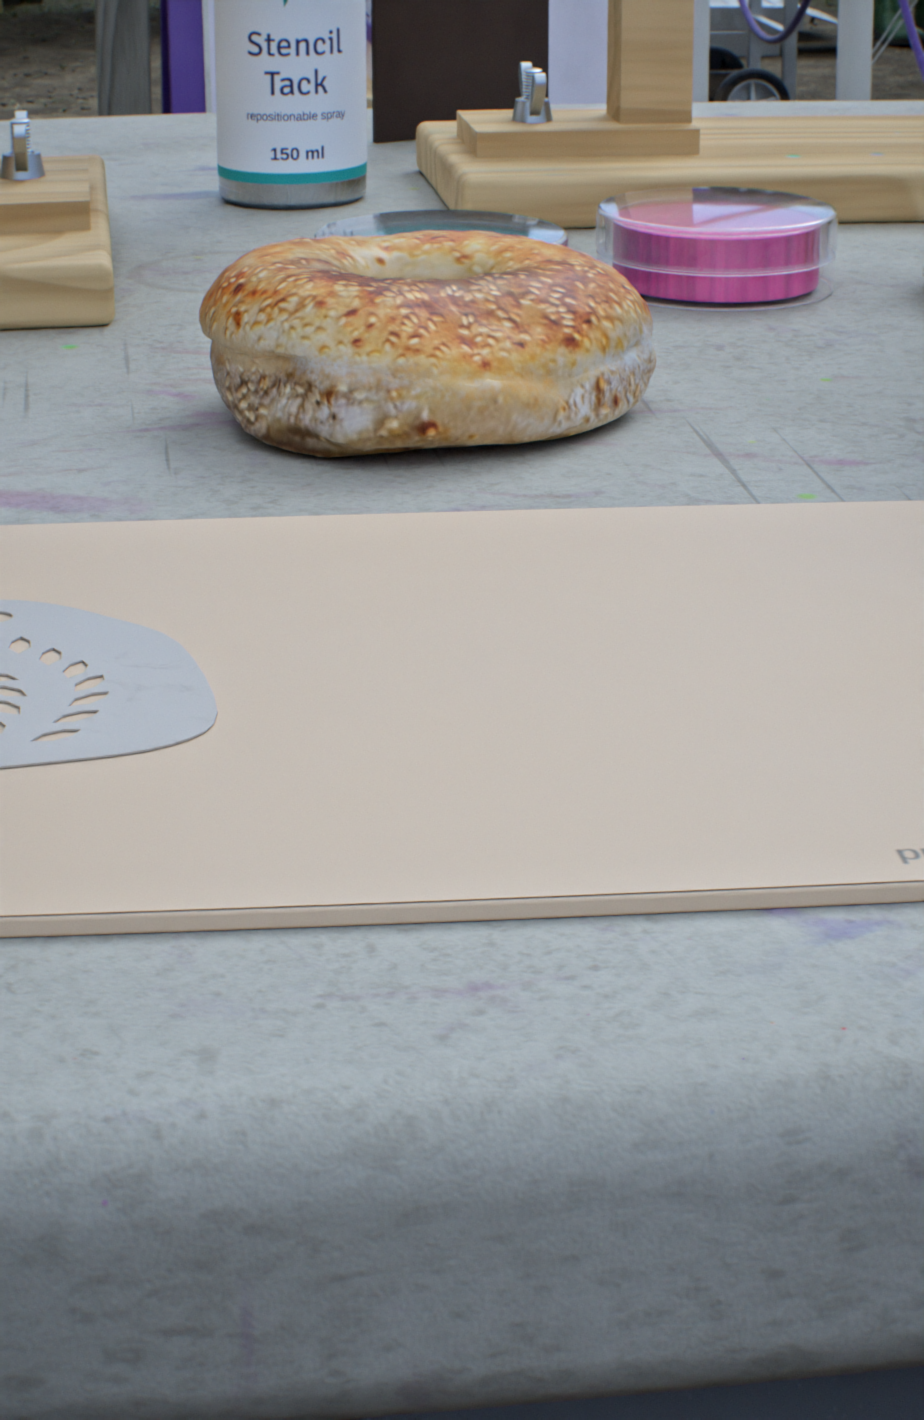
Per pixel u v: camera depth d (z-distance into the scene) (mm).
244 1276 301
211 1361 304
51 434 567
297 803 374
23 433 568
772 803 373
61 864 354
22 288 654
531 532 491
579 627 442
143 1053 312
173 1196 297
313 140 799
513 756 390
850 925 344
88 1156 297
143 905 342
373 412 533
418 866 354
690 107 813
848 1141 308
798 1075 310
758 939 340
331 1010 322
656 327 659
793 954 336
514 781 381
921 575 468
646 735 397
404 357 533
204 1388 306
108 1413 306
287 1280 302
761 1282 311
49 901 343
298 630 441
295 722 402
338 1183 300
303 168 801
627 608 451
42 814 370
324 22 788
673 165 787
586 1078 308
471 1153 302
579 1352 311
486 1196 302
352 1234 301
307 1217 300
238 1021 319
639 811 371
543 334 550
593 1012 322
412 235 596
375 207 810
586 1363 312
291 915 342
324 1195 300
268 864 354
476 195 768
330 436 538
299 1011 322
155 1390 305
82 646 432
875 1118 308
